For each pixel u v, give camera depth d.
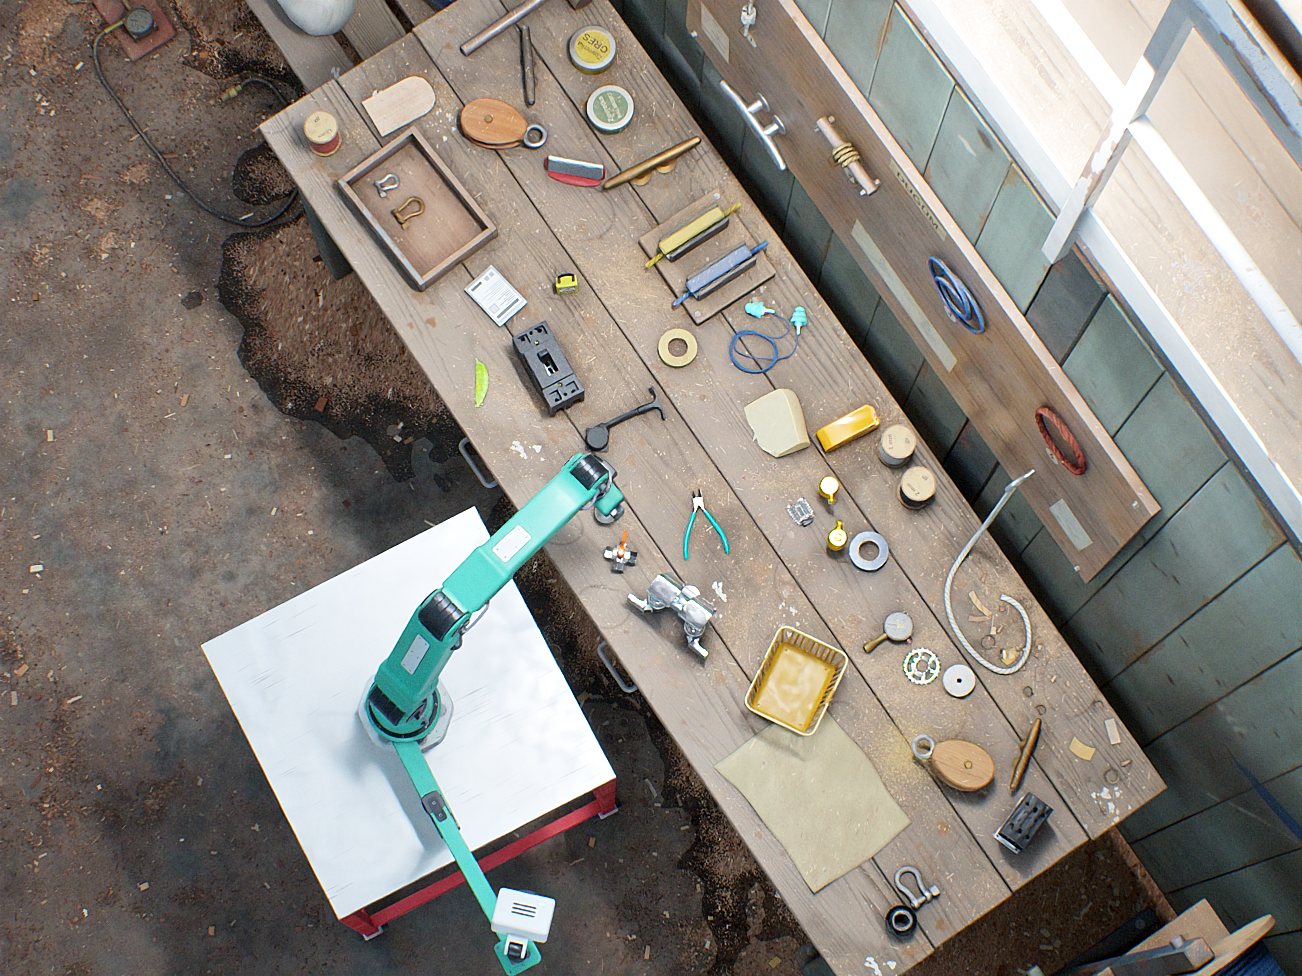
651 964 5.980
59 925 5.975
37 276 6.267
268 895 5.997
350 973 5.966
